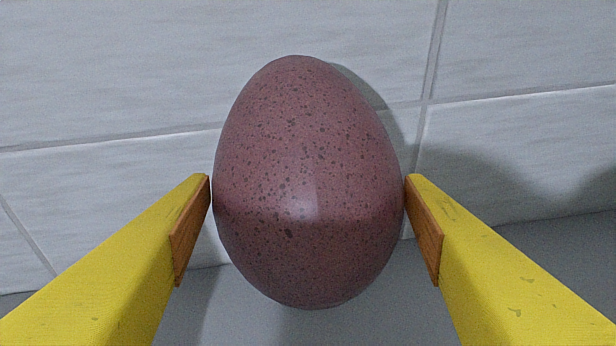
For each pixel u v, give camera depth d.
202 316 0.258
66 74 0.184
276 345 0.247
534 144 0.255
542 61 0.217
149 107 0.201
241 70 0.196
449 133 0.239
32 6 0.165
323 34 0.190
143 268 0.093
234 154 0.131
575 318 0.078
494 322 0.080
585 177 0.283
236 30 0.183
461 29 0.199
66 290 0.084
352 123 0.131
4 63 0.177
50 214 0.234
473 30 0.200
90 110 0.197
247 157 0.128
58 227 0.241
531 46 0.211
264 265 0.128
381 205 0.129
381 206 0.129
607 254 0.284
